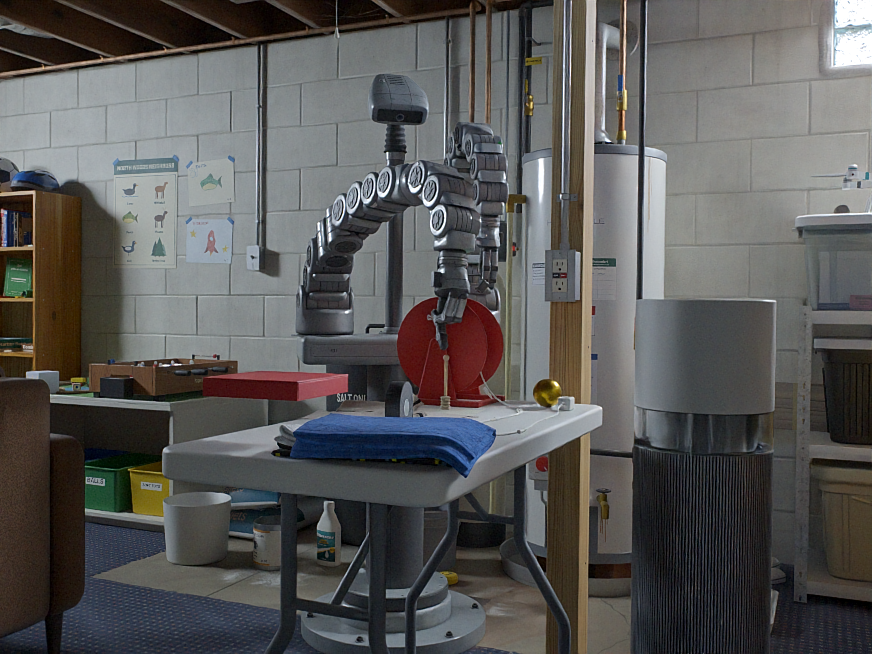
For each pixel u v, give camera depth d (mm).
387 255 2603
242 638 2494
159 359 4216
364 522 3474
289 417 4180
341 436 1160
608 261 2937
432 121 3857
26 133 4855
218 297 4340
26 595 2174
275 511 3616
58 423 4501
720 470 1456
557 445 1555
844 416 2834
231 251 4302
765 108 3301
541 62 3557
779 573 3039
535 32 3661
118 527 3732
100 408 4606
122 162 4576
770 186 3297
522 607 2791
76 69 4703
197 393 4097
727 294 3365
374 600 1247
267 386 1260
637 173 2956
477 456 1148
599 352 2944
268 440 1340
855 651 2445
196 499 3424
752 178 3323
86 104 4675
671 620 1491
